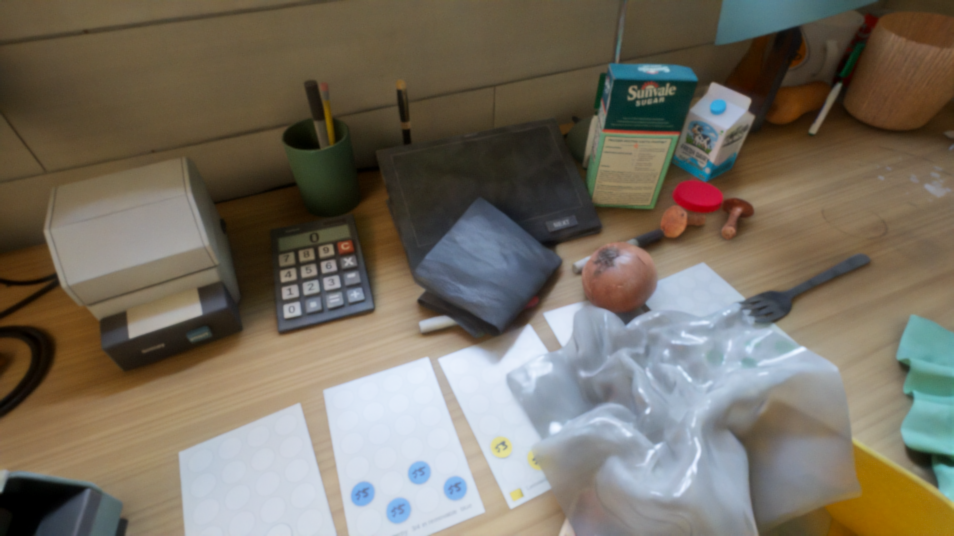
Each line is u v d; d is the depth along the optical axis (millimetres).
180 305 457
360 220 617
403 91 587
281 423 423
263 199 648
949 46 750
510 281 485
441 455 403
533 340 485
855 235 595
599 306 486
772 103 758
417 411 431
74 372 461
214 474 392
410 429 419
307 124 602
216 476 391
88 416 429
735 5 457
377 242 588
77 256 417
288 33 558
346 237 568
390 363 467
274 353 475
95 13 479
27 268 559
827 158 714
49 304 520
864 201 642
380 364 466
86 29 486
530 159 610
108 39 497
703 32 798
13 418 428
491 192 585
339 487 386
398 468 395
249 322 502
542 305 517
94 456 404
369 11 576
